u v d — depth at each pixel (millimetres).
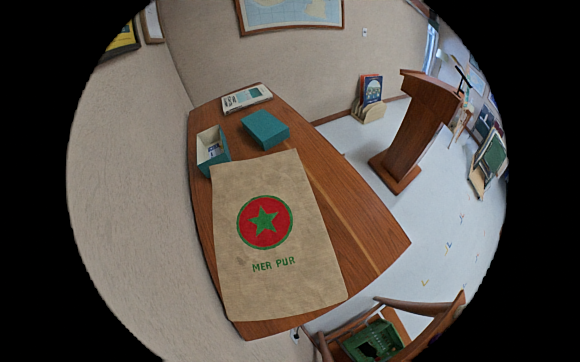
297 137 509
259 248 324
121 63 125
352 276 268
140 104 256
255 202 389
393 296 759
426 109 681
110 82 105
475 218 826
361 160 1513
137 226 162
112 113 136
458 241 802
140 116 255
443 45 1060
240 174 443
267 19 692
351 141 1673
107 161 123
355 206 359
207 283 276
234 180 433
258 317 231
